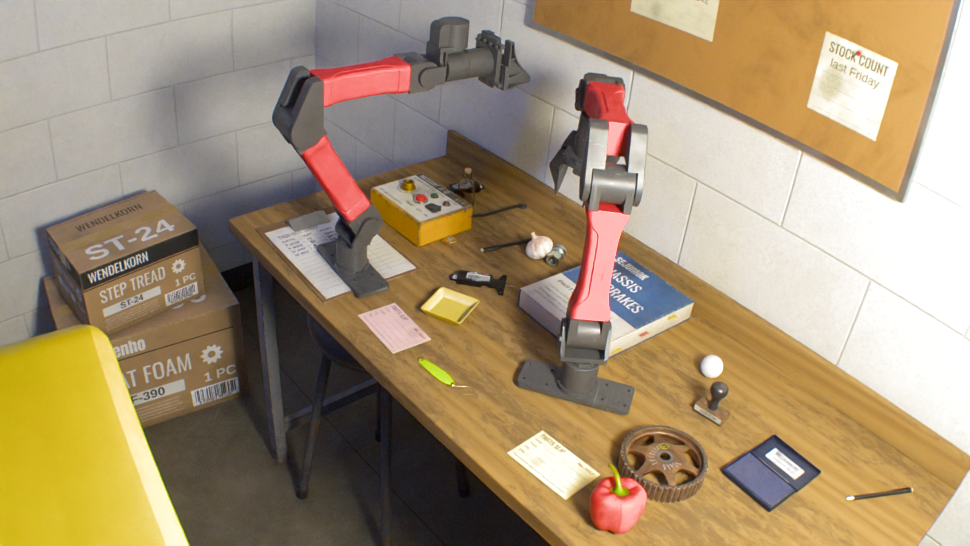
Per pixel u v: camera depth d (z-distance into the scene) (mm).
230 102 2474
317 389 1910
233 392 2392
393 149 2400
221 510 2049
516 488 1234
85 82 2110
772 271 1507
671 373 1492
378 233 1799
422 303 1607
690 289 1647
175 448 2209
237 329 2284
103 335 619
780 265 1488
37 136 2083
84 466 493
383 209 1829
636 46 1569
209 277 2330
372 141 2478
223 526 2006
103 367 576
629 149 1223
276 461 2215
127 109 2244
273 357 2013
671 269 1671
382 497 1886
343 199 1541
